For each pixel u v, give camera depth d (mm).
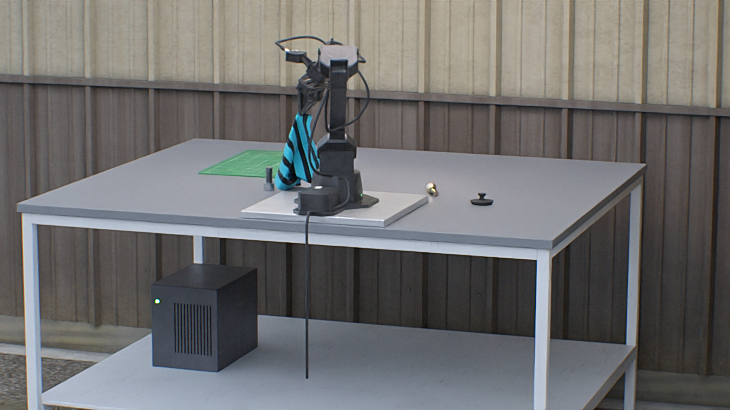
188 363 6031
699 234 6421
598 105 6424
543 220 5386
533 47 6480
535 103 6484
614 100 6428
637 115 6398
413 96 6601
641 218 6293
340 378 5957
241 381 5918
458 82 6573
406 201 5537
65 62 6975
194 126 6871
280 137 6771
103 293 7079
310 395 5780
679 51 6343
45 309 7159
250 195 5715
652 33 6358
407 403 5707
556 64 6467
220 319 6001
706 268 6413
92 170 6995
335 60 5267
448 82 6580
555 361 6152
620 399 6587
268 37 6740
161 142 6918
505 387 5870
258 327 6543
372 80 6658
